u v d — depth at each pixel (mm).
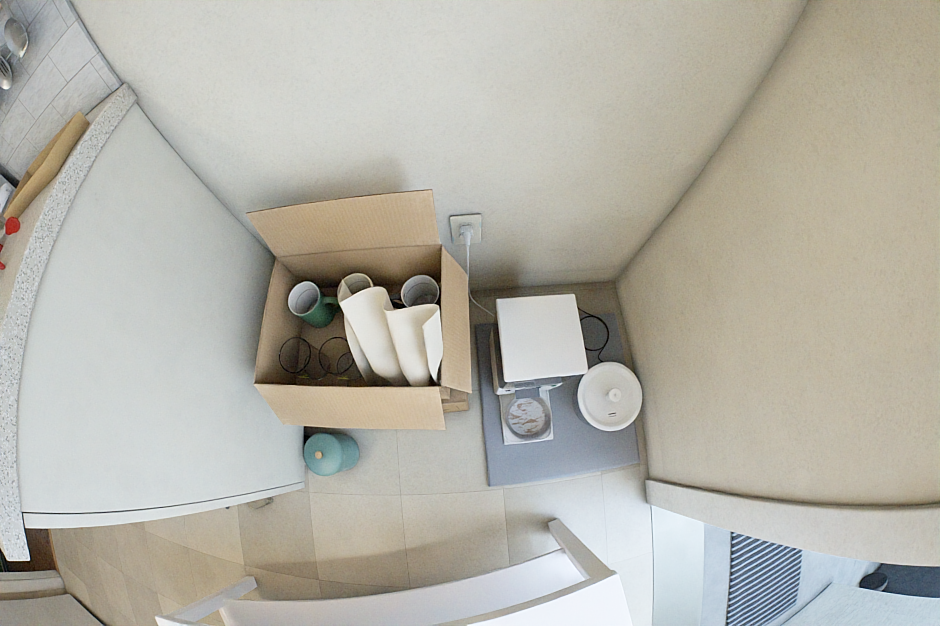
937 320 114
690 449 680
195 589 694
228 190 513
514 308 713
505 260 917
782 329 407
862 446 222
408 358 510
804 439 342
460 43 337
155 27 179
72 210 195
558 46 343
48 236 157
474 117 461
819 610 490
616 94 415
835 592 510
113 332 280
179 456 375
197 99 315
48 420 149
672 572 756
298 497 863
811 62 215
